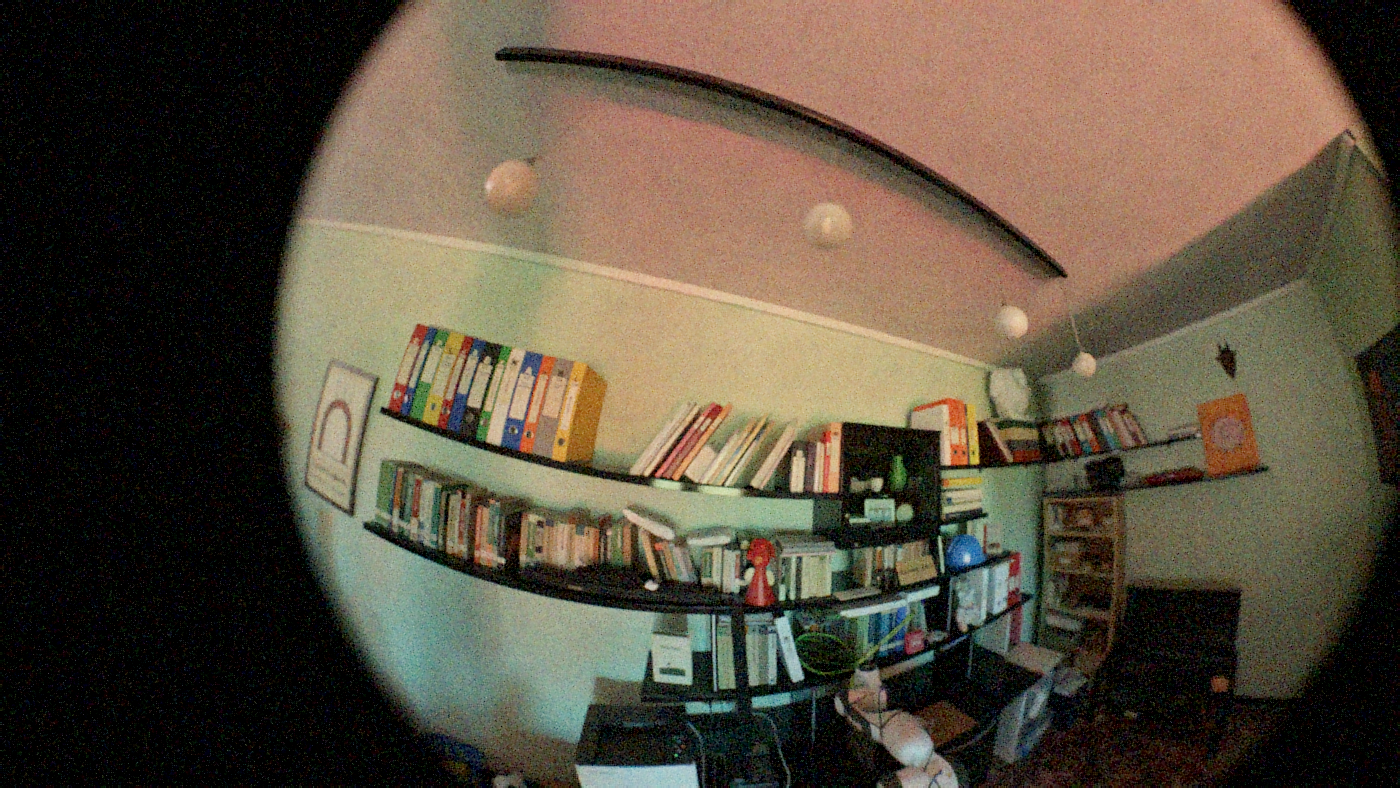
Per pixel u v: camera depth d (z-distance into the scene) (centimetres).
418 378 45.9
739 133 66.9
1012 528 191.1
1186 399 135.8
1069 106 49.7
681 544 90.9
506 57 25.0
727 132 66.2
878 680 67.2
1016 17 33.7
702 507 111.9
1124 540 148.5
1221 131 34.5
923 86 53.8
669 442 91.3
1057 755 63.4
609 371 109.8
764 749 57.9
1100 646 117.1
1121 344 177.4
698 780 38.5
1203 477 104.9
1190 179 53.6
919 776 28.3
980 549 135.6
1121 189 68.0
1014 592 137.1
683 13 34.5
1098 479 178.6
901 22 39.7
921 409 167.7
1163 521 129.9
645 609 65.6
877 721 46.7
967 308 152.2
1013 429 179.6
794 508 130.0
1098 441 178.1
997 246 106.0
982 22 36.7
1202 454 117.8
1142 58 30.6
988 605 131.3
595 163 67.2
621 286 121.9
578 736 42.4
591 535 74.7
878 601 103.6
